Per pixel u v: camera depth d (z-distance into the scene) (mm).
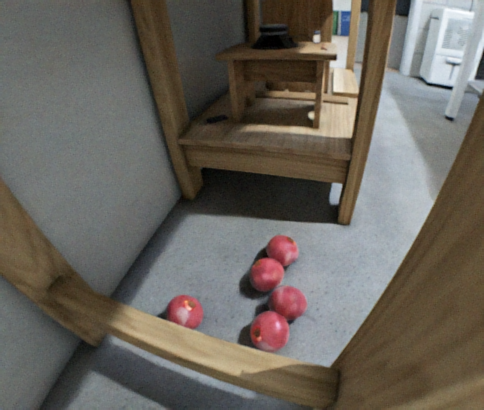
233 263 633
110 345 484
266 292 566
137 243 663
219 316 530
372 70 422
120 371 443
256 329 445
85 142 454
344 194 632
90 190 487
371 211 728
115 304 338
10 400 319
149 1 460
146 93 598
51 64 347
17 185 334
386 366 133
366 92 453
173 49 583
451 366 72
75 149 434
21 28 281
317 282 572
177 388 420
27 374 358
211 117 772
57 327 429
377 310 180
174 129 662
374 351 162
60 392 403
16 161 327
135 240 653
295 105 803
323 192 810
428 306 102
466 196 85
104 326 341
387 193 782
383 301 171
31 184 358
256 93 897
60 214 423
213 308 545
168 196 779
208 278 605
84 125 443
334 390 240
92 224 504
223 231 718
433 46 1500
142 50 527
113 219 564
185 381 430
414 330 110
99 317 323
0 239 279
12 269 298
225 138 656
